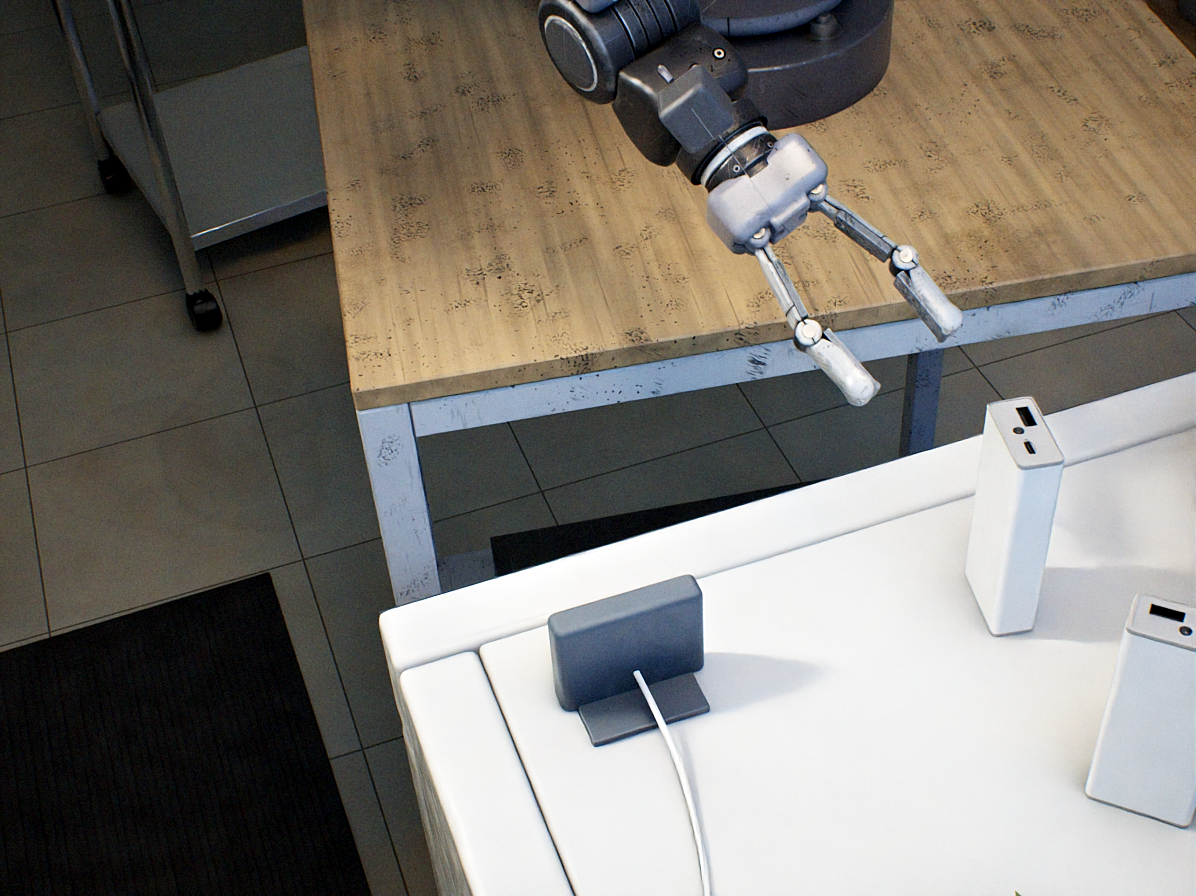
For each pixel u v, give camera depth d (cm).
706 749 73.3
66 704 185.2
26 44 299.2
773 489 168.9
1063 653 76.2
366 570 198.4
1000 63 109.8
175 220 223.3
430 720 75.4
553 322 92.1
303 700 183.8
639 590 73.1
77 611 196.0
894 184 100.1
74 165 268.4
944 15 114.9
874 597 79.3
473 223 99.5
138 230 253.7
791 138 75.3
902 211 98.0
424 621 79.8
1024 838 69.1
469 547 200.2
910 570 80.5
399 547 97.2
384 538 96.5
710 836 70.0
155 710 183.7
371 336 92.0
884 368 220.4
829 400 216.3
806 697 75.2
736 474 207.0
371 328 92.6
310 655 189.0
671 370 92.3
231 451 215.3
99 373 228.7
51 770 178.4
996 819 69.9
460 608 80.3
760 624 78.5
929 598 79.1
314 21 119.2
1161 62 108.8
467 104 109.6
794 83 103.1
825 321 91.8
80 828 172.6
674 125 68.3
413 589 99.8
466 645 78.8
